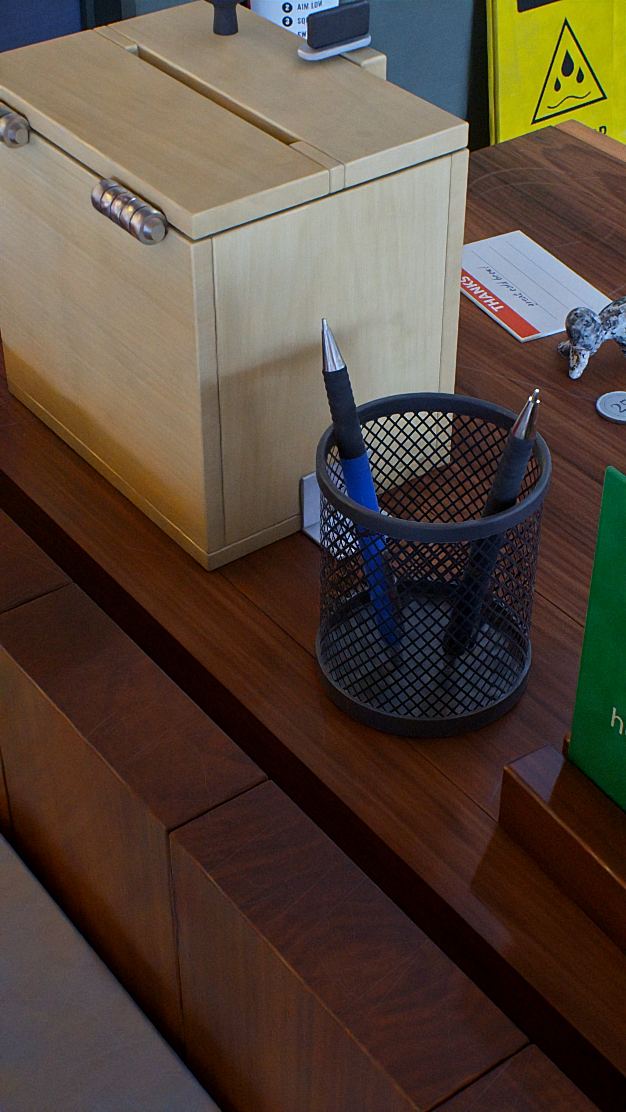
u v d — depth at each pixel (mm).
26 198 696
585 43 2446
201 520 676
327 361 578
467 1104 451
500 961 541
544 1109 450
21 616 608
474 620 614
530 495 567
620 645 518
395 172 641
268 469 680
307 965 487
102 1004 597
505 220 930
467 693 605
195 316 615
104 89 674
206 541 680
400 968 486
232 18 714
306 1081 510
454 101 2451
